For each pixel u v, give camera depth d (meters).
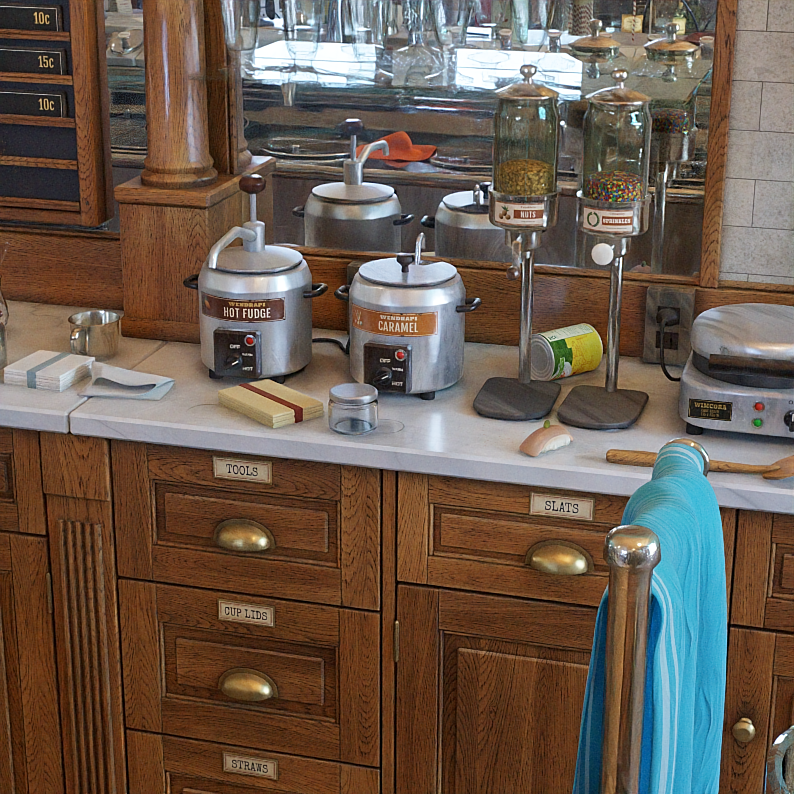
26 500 2.591
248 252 2.613
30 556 2.621
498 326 2.811
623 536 0.963
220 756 2.640
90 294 3.004
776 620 2.314
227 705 2.609
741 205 2.650
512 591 2.411
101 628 2.619
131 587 2.587
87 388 2.586
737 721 2.377
